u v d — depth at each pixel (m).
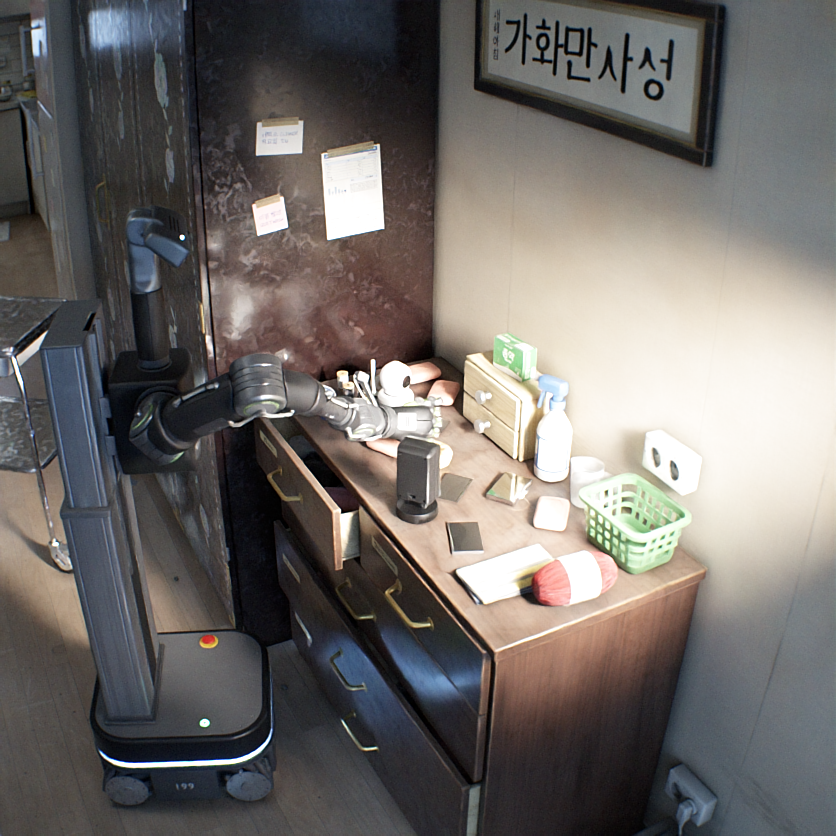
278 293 2.285
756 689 1.674
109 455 1.899
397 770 2.097
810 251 1.367
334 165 2.209
